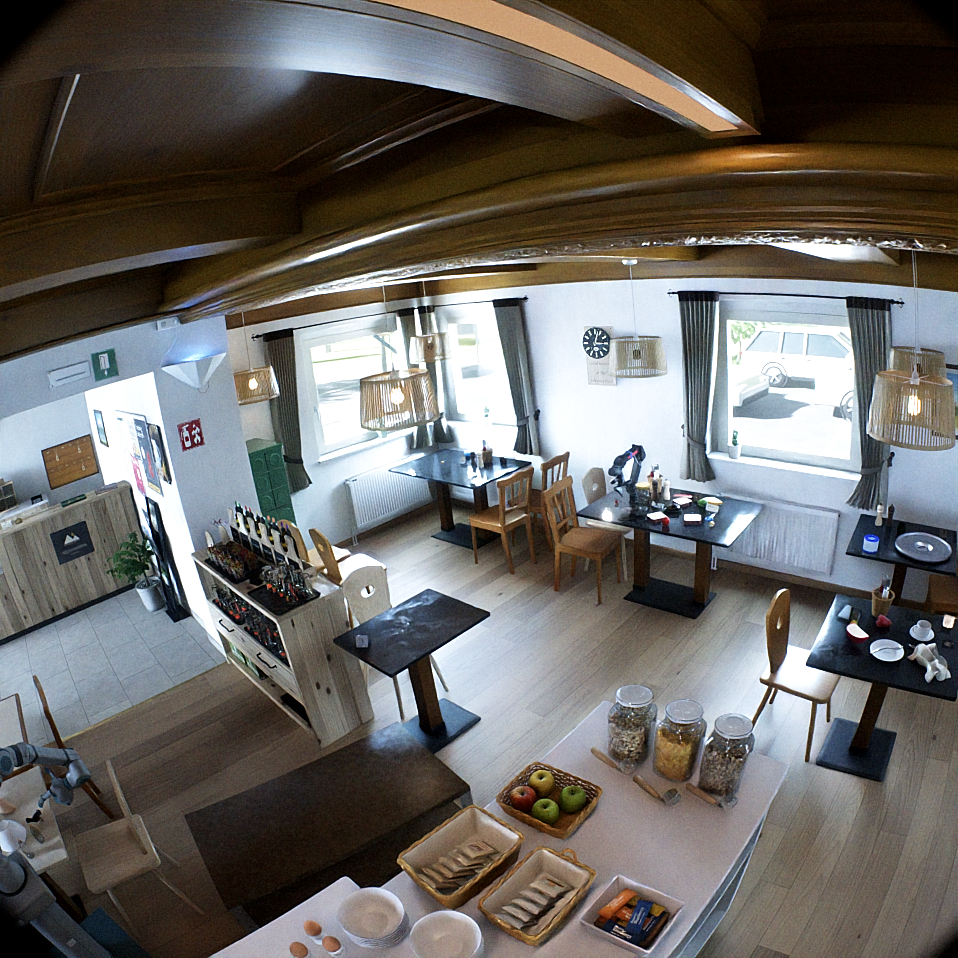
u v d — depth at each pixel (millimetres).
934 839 1760
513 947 1038
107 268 1500
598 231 1336
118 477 5723
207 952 1699
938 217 774
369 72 568
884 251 1934
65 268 1278
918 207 792
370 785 2325
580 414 5325
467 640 4193
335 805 2204
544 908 1101
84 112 701
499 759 3000
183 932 1781
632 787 1512
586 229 1355
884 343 3225
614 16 431
